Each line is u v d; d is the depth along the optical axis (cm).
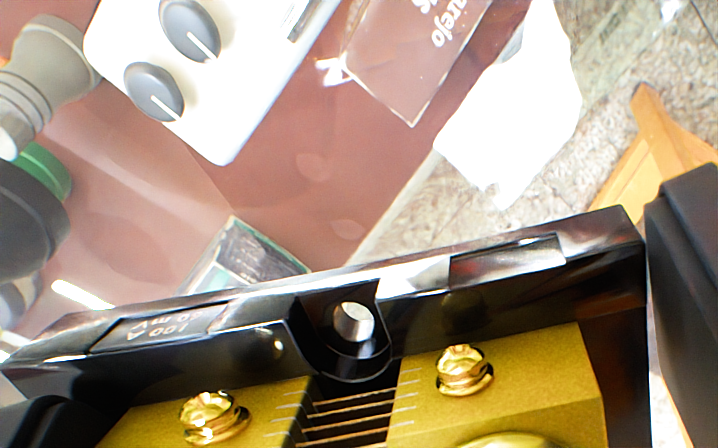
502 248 8.1
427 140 57.1
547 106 98.7
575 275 7.4
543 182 107.6
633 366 8.3
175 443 7.4
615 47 93.9
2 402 120.7
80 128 55.9
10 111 43.1
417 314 7.6
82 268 65.7
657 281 6.9
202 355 7.8
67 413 7.6
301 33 22.4
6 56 52.4
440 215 110.8
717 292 5.3
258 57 22.9
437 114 55.6
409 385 7.4
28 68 46.2
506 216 111.8
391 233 112.9
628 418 8.9
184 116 24.2
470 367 6.8
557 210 111.7
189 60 22.9
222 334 7.7
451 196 108.3
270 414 7.5
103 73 23.4
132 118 55.3
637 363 8.3
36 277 65.3
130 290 67.8
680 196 6.1
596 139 103.1
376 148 57.4
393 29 41.6
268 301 8.1
